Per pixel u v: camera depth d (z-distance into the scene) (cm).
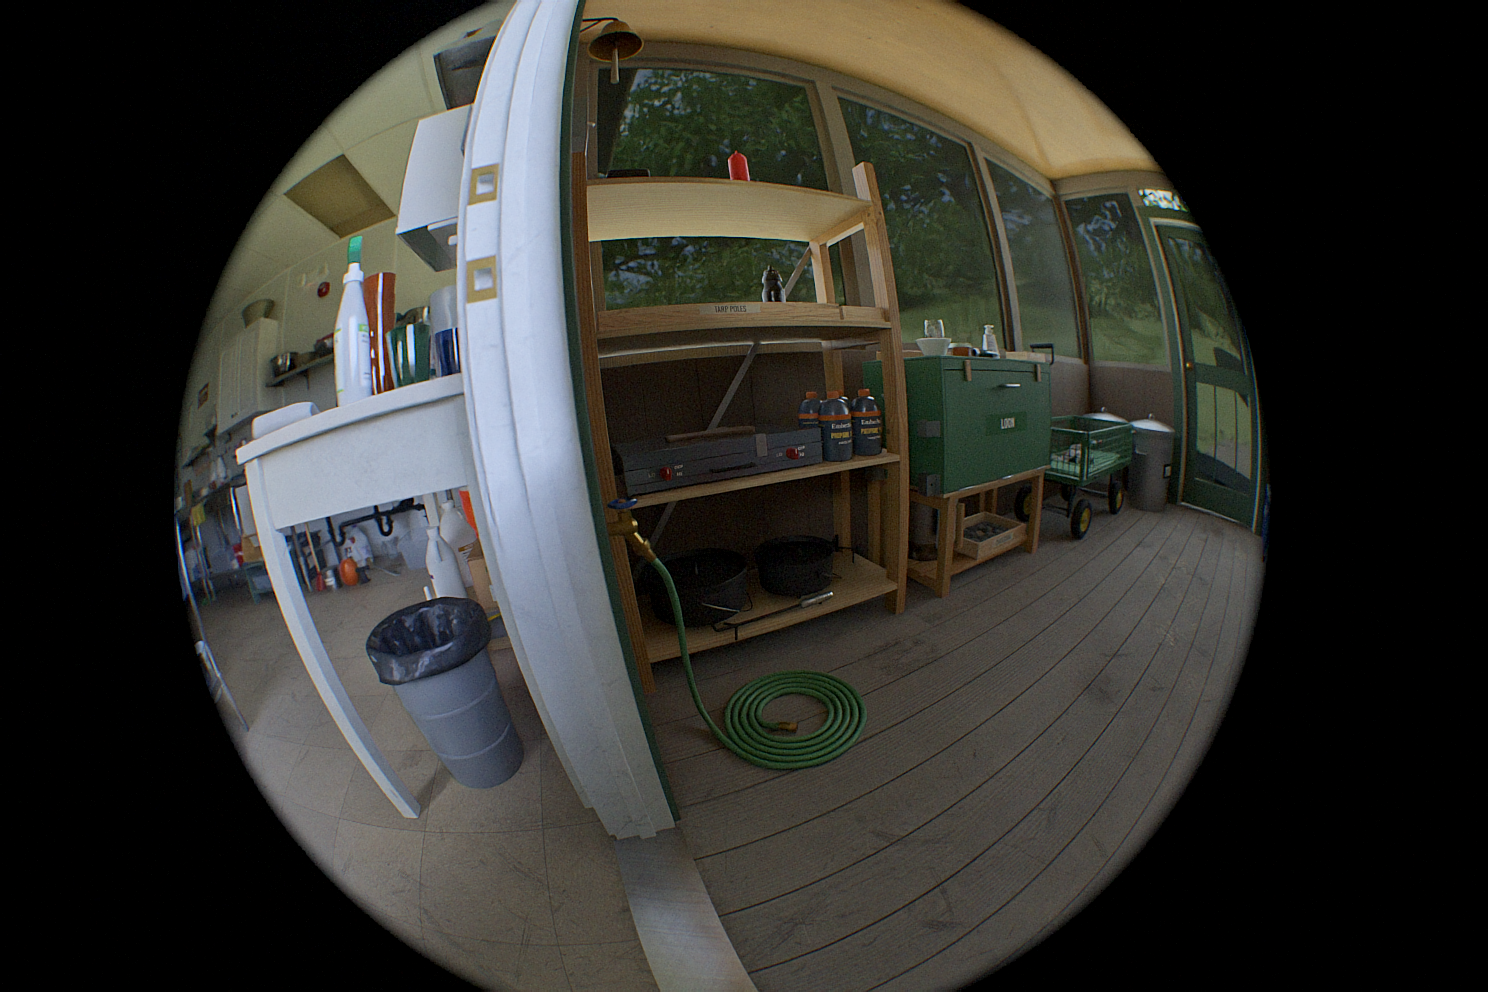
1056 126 114.9
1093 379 226.6
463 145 41.1
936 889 42.7
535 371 45.8
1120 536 153.2
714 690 111.3
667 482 105.6
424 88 85.6
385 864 40.8
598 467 96.0
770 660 122.8
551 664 53.2
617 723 58.2
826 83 129.7
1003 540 156.1
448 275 235.1
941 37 77.2
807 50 112.7
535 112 36.6
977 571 155.5
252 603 157.2
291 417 43.2
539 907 44.6
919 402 131.7
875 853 55.4
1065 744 63.2
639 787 62.2
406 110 95.7
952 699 91.3
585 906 46.9
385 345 228.9
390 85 64.0
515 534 48.7
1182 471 162.7
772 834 63.9
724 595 118.3
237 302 138.0
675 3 74.9
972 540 162.4
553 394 47.1
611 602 56.0
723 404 144.1
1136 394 191.3
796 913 45.2
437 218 56.4
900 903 42.3
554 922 41.8
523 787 75.8
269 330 167.7
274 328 175.0
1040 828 45.6
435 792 68.6
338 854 34.0
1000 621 118.8
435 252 226.6
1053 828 43.8
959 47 80.4
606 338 91.1
